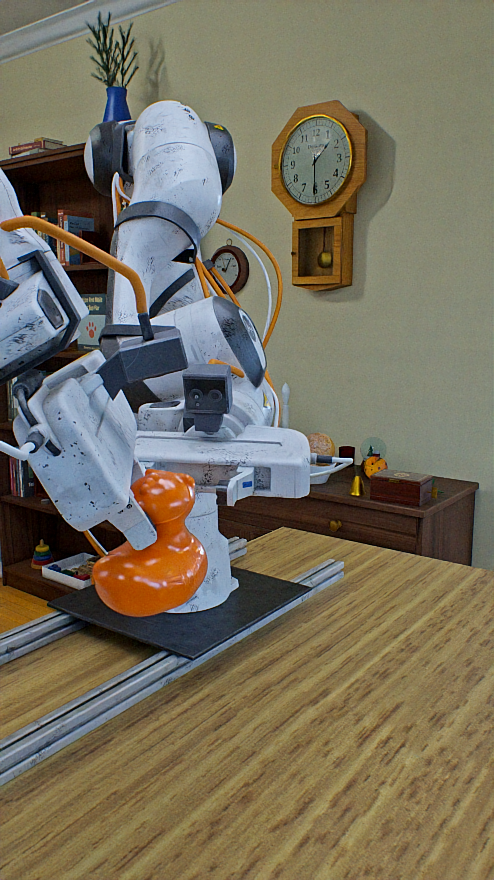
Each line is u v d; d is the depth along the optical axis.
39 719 0.788
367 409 2.535
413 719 0.841
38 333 0.386
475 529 2.352
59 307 0.429
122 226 0.871
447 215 2.267
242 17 2.628
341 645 1.027
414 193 2.322
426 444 2.416
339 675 0.943
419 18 2.236
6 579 3.476
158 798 0.705
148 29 2.907
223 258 2.803
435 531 2.061
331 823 0.671
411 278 2.368
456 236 2.258
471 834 0.657
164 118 0.893
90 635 1.059
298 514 2.240
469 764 0.758
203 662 0.976
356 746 0.789
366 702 0.878
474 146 2.187
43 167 2.979
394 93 2.318
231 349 0.760
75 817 0.679
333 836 0.654
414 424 2.433
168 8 2.831
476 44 2.143
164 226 0.862
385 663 0.975
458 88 2.192
